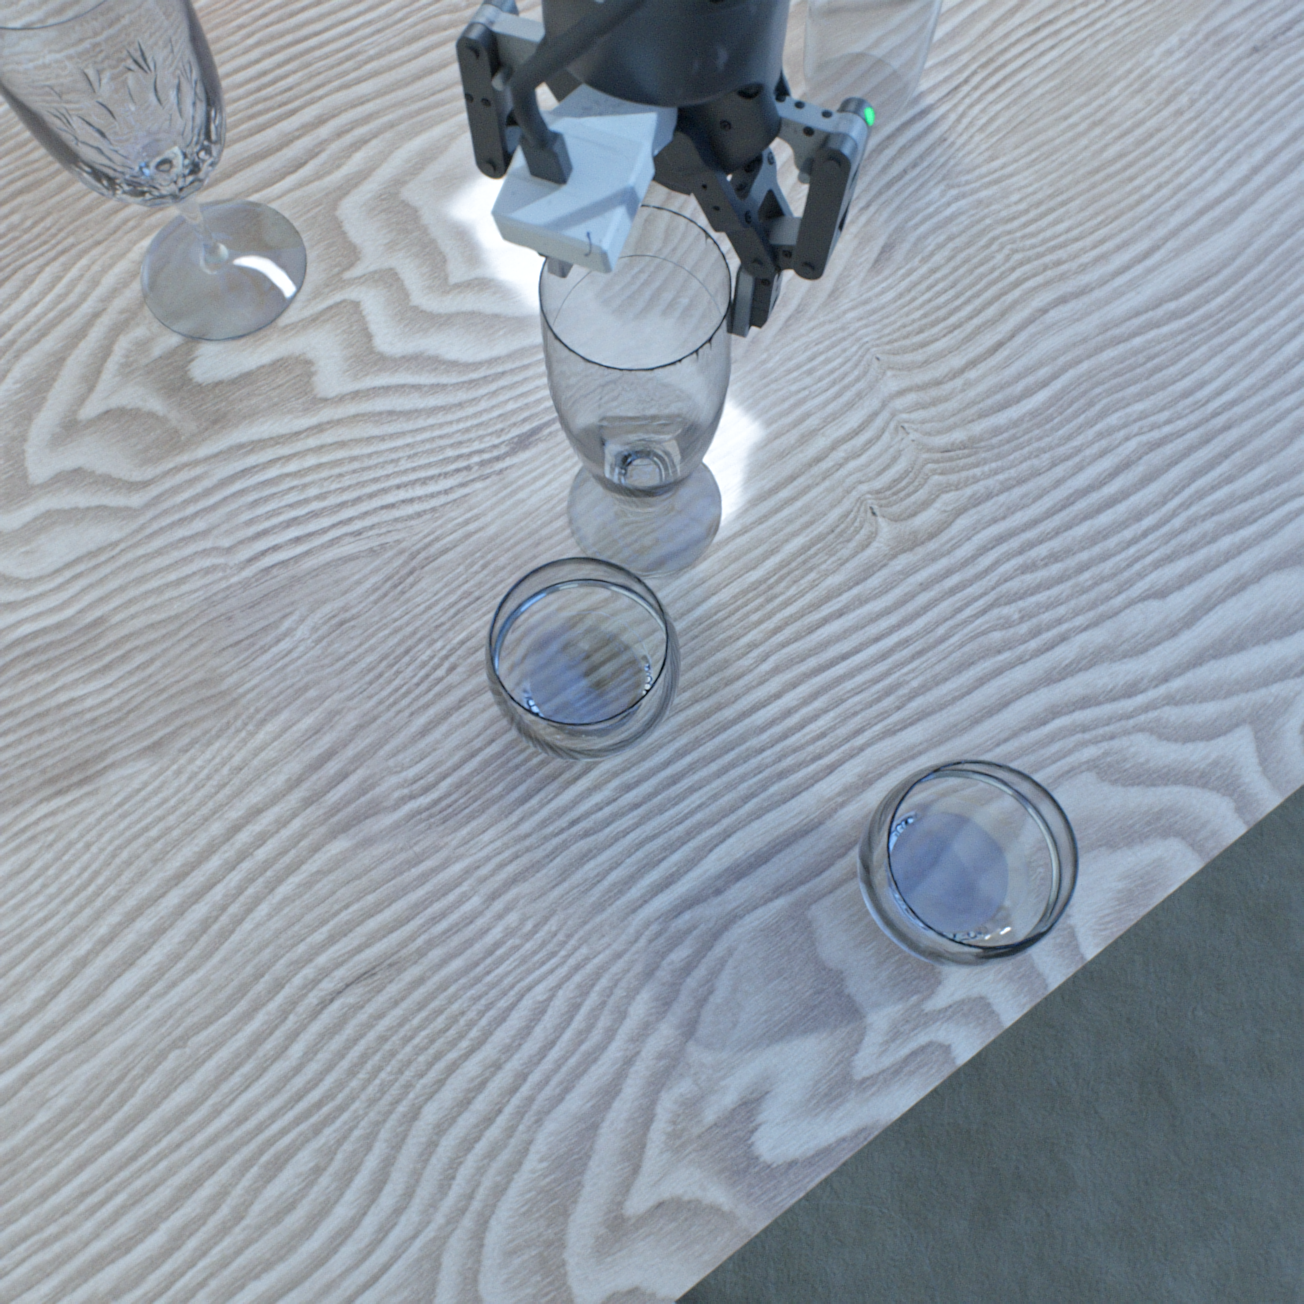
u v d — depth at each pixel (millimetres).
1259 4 740
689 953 580
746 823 598
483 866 594
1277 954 1287
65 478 659
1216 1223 1211
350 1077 566
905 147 713
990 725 610
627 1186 550
